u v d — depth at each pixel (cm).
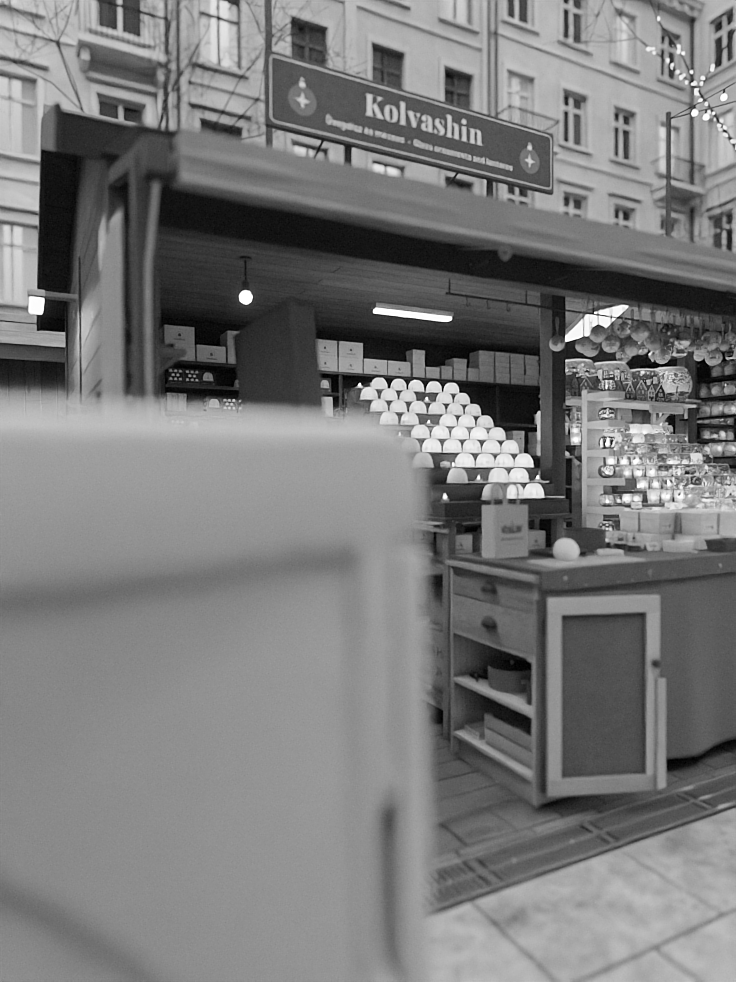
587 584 256.6
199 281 385.9
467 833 236.2
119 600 54.9
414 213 185.2
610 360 659.4
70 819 52.4
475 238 193.9
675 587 281.4
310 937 68.2
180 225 245.0
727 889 203.8
